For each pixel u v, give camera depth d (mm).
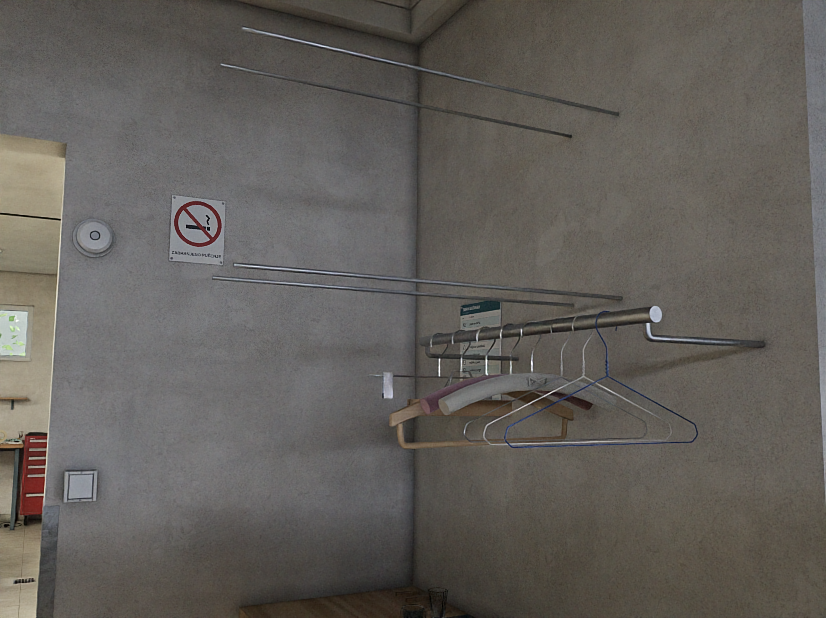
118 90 2069
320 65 2353
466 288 2146
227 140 2196
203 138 2165
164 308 2073
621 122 1602
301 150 2299
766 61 1284
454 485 2143
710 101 1388
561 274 1757
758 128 1291
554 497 1733
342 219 2340
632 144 1568
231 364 2143
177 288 2094
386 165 2428
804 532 1171
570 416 1625
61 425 1931
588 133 1699
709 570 1329
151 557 2000
